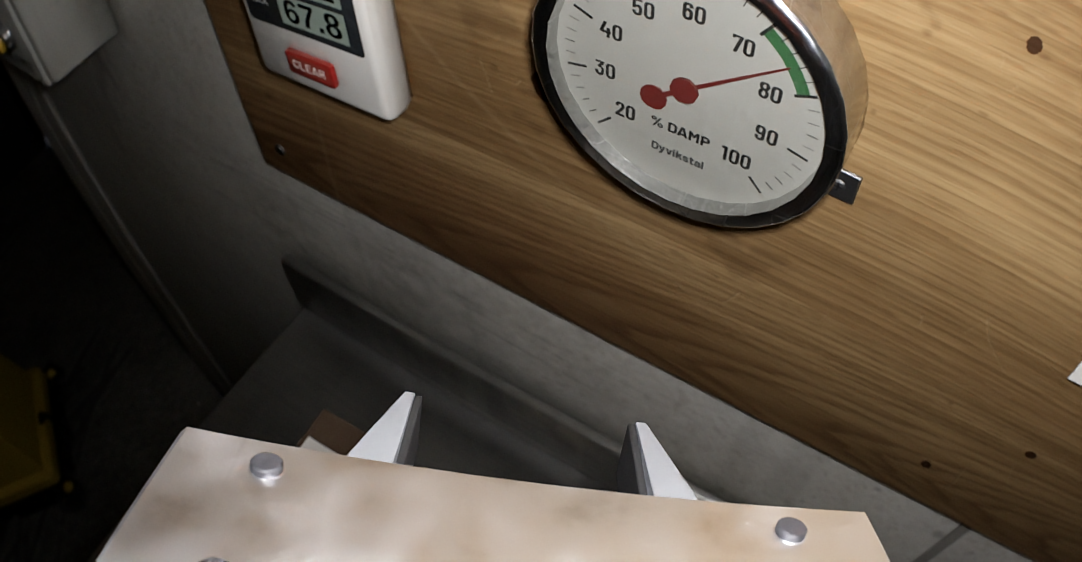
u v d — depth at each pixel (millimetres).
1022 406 320
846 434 422
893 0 226
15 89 2085
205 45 541
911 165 270
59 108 905
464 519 132
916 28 229
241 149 642
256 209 724
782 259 351
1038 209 247
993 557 446
